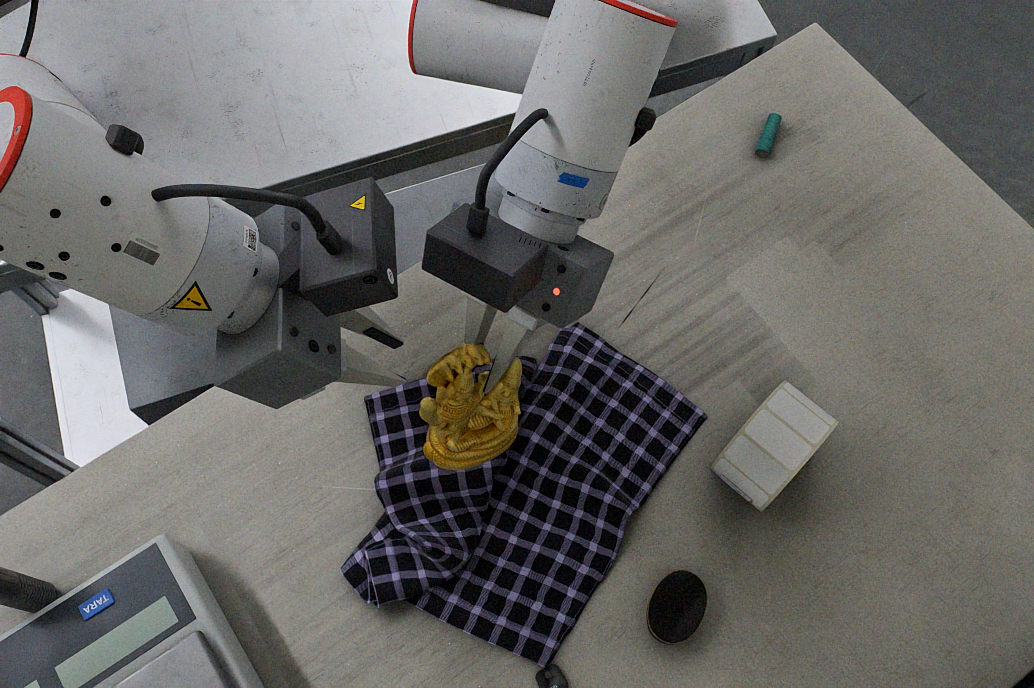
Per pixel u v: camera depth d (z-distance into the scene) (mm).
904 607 799
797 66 1025
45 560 821
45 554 823
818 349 893
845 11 2228
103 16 1143
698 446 856
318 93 1094
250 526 831
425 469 808
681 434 856
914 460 849
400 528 797
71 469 1585
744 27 1127
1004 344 893
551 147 602
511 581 798
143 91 1098
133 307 497
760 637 790
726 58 1133
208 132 1074
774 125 976
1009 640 787
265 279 538
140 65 1113
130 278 476
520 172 616
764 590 805
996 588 804
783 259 931
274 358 528
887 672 778
